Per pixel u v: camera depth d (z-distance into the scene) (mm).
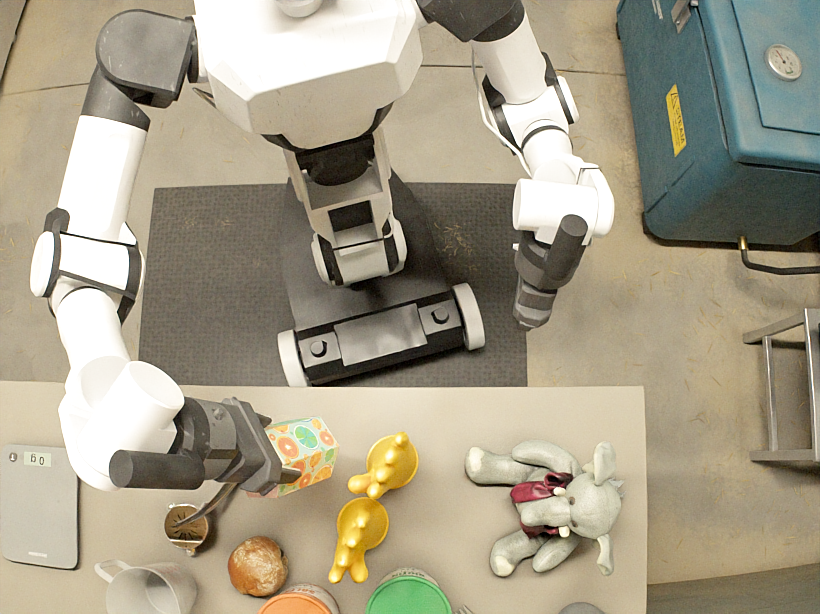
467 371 2005
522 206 770
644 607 1028
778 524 1933
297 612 902
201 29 702
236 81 704
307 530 1043
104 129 688
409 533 1046
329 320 1852
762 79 1359
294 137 872
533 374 2011
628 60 2080
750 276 2089
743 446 1980
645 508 1060
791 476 1964
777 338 2051
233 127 2148
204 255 2056
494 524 1052
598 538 887
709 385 2016
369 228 1331
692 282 2079
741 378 2022
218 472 657
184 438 603
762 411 2003
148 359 1989
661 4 1719
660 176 1857
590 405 1092
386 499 1056
